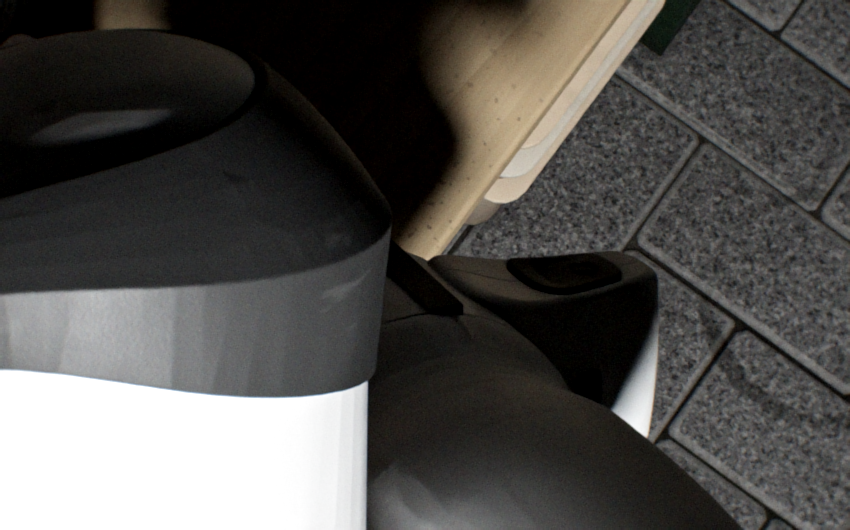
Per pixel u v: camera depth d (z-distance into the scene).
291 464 0.310
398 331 0.418
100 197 0.283
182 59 0.313
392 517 0.368
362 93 0.729
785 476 1.451
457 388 0.398
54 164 0.287
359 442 0.332
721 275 1.482
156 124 0.295
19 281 0.274
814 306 1.480
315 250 0.298
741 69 1.519
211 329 0.287
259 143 0.300
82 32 0.329
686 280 1.485
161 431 0.292
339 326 0.308
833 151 1.508
